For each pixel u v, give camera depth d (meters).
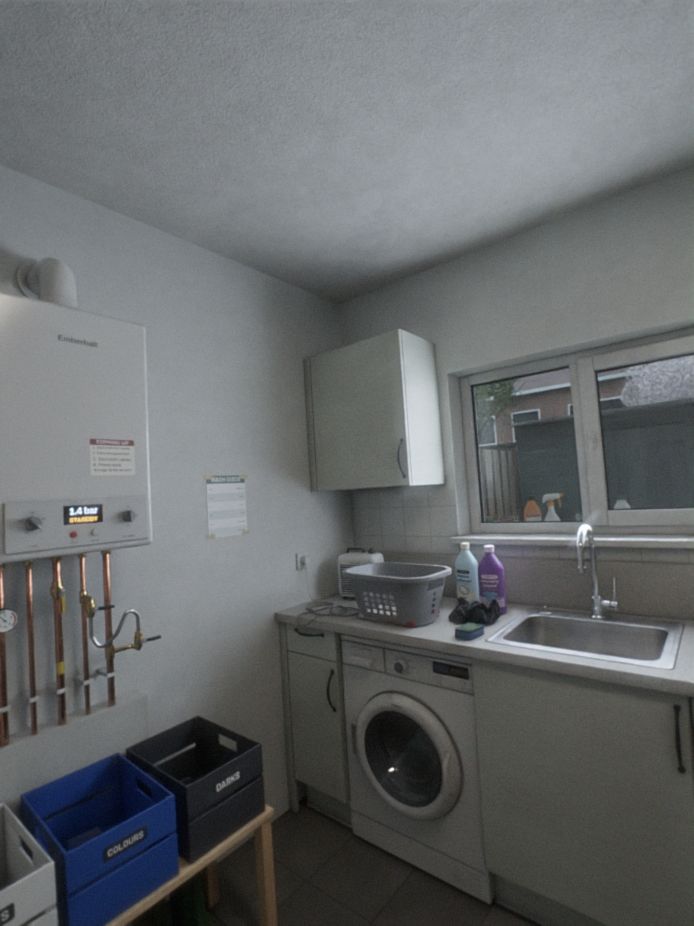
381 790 1.764
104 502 1.319
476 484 2.316
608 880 1.279
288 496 2.283
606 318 1.831
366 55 1.156
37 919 0.958
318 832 1.951
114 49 1.093
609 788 1.283
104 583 1.505
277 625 2.158
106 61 1.122
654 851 1.211
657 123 1.431
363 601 1.920
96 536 1.294
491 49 1.156
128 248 1.748
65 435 1.261
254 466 2.134
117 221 1.722
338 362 2.286
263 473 2.172
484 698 1.521
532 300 2.016
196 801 1.261
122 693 1.593
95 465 1.315
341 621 1.930
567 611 1.846
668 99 1.337
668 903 1.187
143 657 1.662
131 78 1.175
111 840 1.085
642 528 1.859
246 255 2.103
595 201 1.837
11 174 1.458
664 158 1.596
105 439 1.343
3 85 1.162
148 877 1.141
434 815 1.618
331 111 1.327
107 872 1.188
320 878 1.708
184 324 1.911
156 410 1.784
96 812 1.373
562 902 1.356
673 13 1.076
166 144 1.410
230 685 1.933
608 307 1.827
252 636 2.043
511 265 2.075
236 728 1.936
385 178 1.635
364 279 2.419
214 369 2.008
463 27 1.095
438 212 1.860
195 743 1.644
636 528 1.873
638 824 1.236
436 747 1.617
